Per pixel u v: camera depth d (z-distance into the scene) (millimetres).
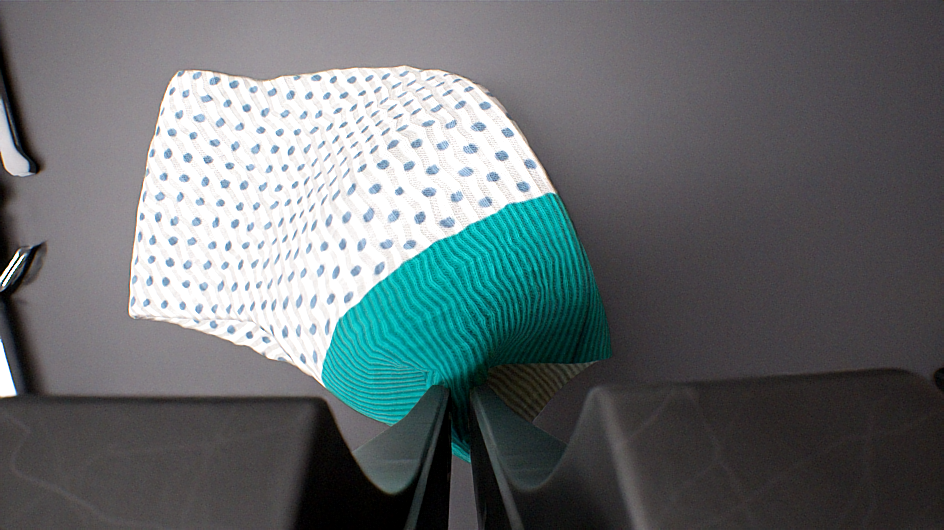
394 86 188
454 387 123
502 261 135
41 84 200
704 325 237
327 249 153
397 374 136
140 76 203
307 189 181
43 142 204
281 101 202
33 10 195
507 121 151
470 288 130
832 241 235
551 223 143
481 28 210
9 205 207
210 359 224
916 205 236
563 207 147
